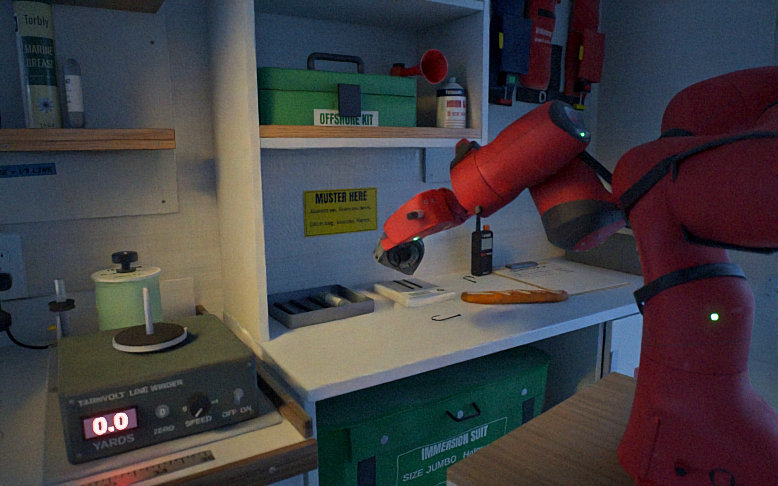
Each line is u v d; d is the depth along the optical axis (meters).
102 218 1.025
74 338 0.722
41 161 0.948
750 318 0.546
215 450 0.620
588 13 1.566
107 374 0.603
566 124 0.652
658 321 0.577
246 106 0.904
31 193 0.947
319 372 0.843
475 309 1.169
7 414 0.703
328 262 1.301
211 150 1.116
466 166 0.729
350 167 1.295
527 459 0.645
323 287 1.263
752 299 0.552
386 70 1.307
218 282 1.165
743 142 0.490
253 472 0.601
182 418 0.627
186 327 0.768
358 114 1.020
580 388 1.233
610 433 0.700
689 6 1.451
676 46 1.495
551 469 0.623
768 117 0.571
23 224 0.957
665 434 0.567
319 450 0.955
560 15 1.573
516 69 1.428
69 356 0.657
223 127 1.038
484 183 0.710
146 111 1.028
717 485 0.541
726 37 1.379
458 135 1.139
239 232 1.013
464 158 0.753
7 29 0.892
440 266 1.486
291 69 0.951
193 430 0.636
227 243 1.096
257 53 1.136
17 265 0.932
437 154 1.408
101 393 0.575
